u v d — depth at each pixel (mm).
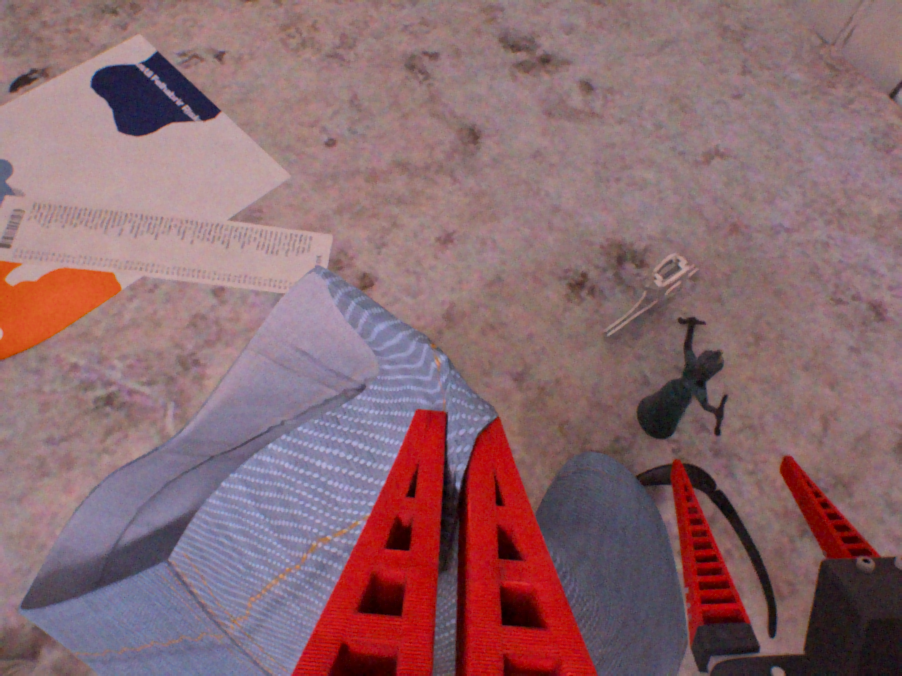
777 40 792
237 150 657
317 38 727
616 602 156
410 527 80
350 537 110
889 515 568
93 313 576
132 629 190
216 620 148
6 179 620
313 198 643
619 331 615
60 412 539
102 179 630
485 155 683
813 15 974
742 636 355
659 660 204
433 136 687
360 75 711
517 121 705
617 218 666
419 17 753
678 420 562
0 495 510
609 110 723
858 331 639
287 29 728
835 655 286
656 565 216
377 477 109
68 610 209
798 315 640
